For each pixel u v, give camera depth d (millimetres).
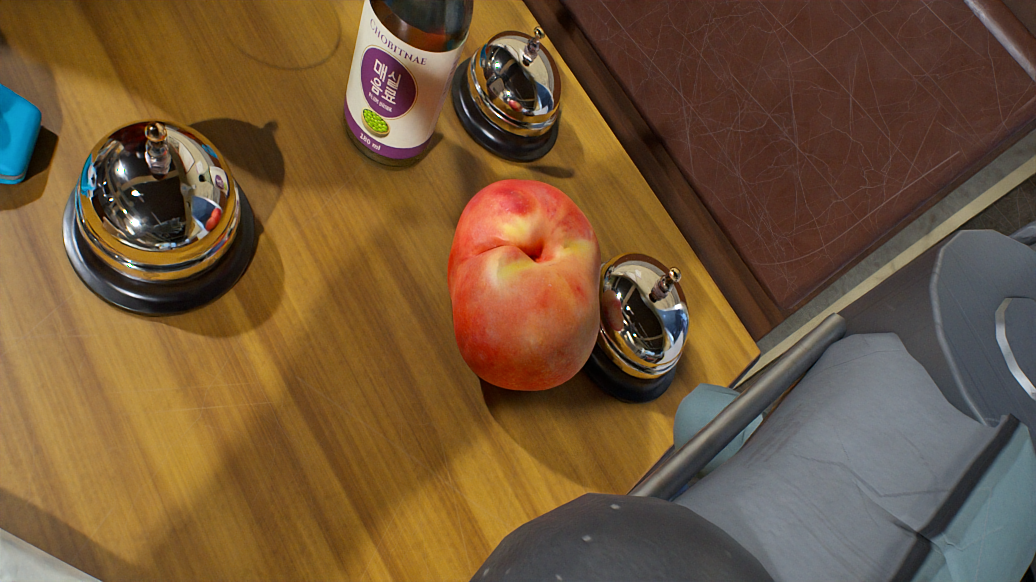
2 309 256
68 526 233
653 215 458
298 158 350
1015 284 50
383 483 290
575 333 285
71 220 279
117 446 251
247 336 294
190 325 285
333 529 272
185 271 274
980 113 571
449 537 292
